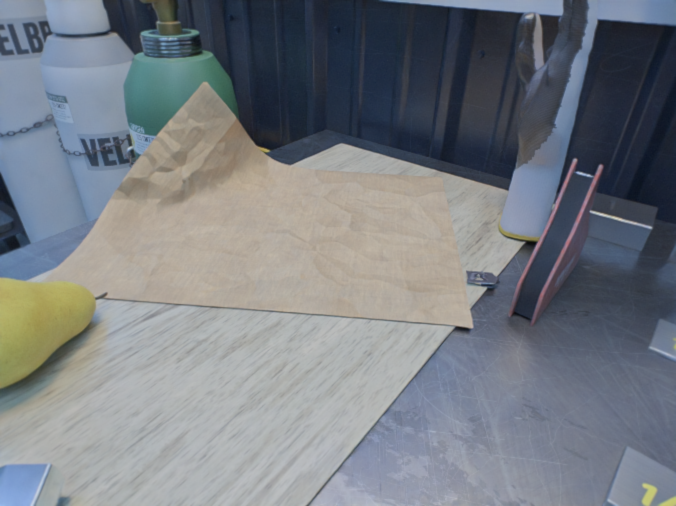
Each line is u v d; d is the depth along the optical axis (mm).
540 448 255
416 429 263
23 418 261
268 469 238
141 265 387
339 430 258
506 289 375
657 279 391
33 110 989
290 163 589
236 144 510
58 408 267
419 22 585
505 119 569
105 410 267
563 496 232
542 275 329
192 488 229
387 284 371
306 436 255
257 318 336
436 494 232
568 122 366
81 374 289
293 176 544
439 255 409
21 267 388
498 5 503
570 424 268
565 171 556
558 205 329
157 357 302
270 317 337
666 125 471
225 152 501
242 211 470
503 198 510
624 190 508
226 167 509
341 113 724
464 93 589
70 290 301
